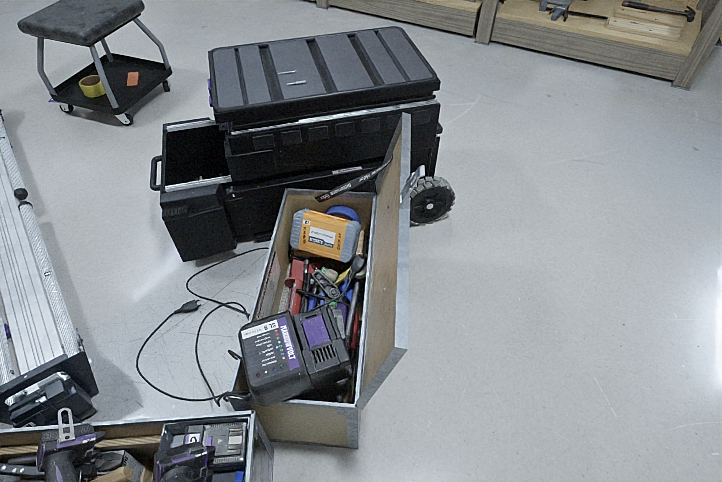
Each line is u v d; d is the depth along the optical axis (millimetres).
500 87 2092
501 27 2294
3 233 1409
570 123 1902
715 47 2331
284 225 1258
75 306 1316
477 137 1841
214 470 845
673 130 1865
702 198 1599
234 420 869
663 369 1178
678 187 1637
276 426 983
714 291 1339
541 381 1159
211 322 1278
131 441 891
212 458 824
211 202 1254
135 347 1228
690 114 1940
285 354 841
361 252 1302
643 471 1019
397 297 719
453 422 1092
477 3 2327
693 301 1316
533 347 1222
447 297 1330
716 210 1560
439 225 1520
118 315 1295
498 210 1565
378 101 1193
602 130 1868
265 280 1089
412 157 1363
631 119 1918
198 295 1333
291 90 1149
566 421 1092
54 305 1199
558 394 1136
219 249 1371
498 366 1186
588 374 1171
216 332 1257
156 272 1396
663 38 2054
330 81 1201
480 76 2158
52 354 1137
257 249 1450
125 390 1149
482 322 1274
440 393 1139
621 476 1012
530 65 2224
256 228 1427
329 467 1028
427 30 2483
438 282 1365
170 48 2361
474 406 1117
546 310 1298
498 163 1732
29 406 974
